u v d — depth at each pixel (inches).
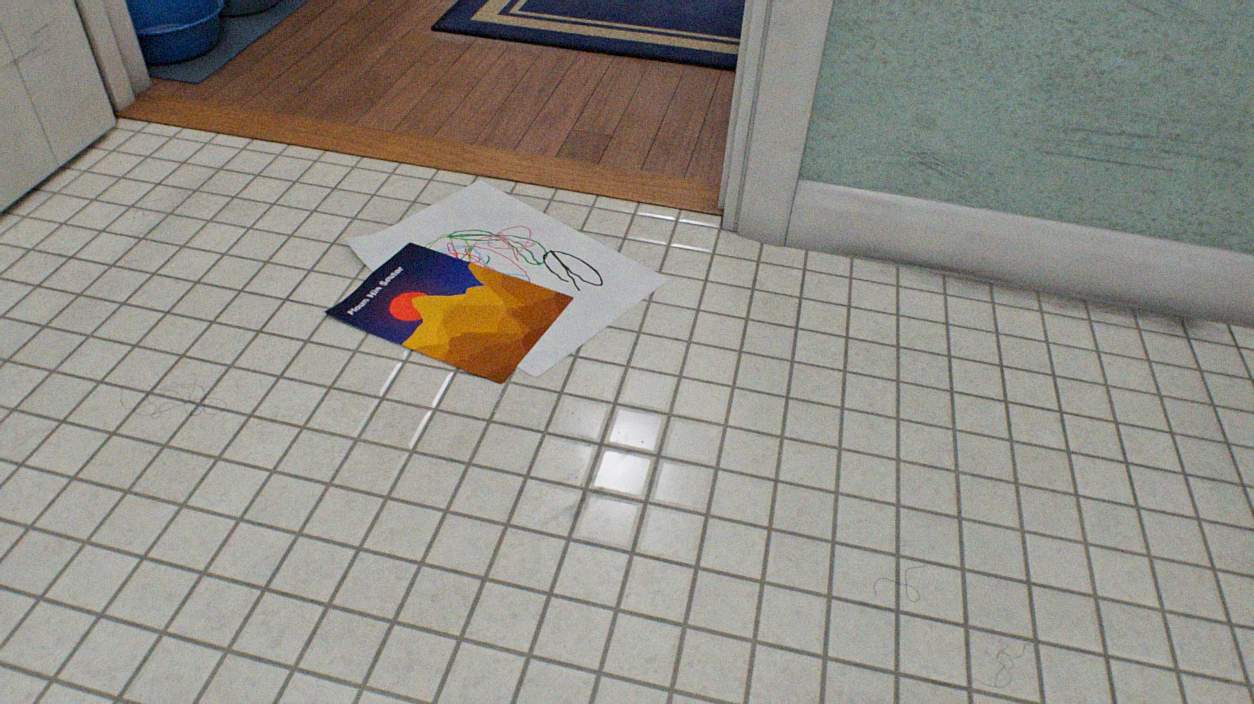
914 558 27.71
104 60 44.70
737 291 37.52
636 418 31.70
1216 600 26.97
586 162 44.59
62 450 29.26
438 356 33.52
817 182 38.12
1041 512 29.32
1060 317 37.26
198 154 43.81
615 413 31.84
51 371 32.00
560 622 25.48
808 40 33.75
